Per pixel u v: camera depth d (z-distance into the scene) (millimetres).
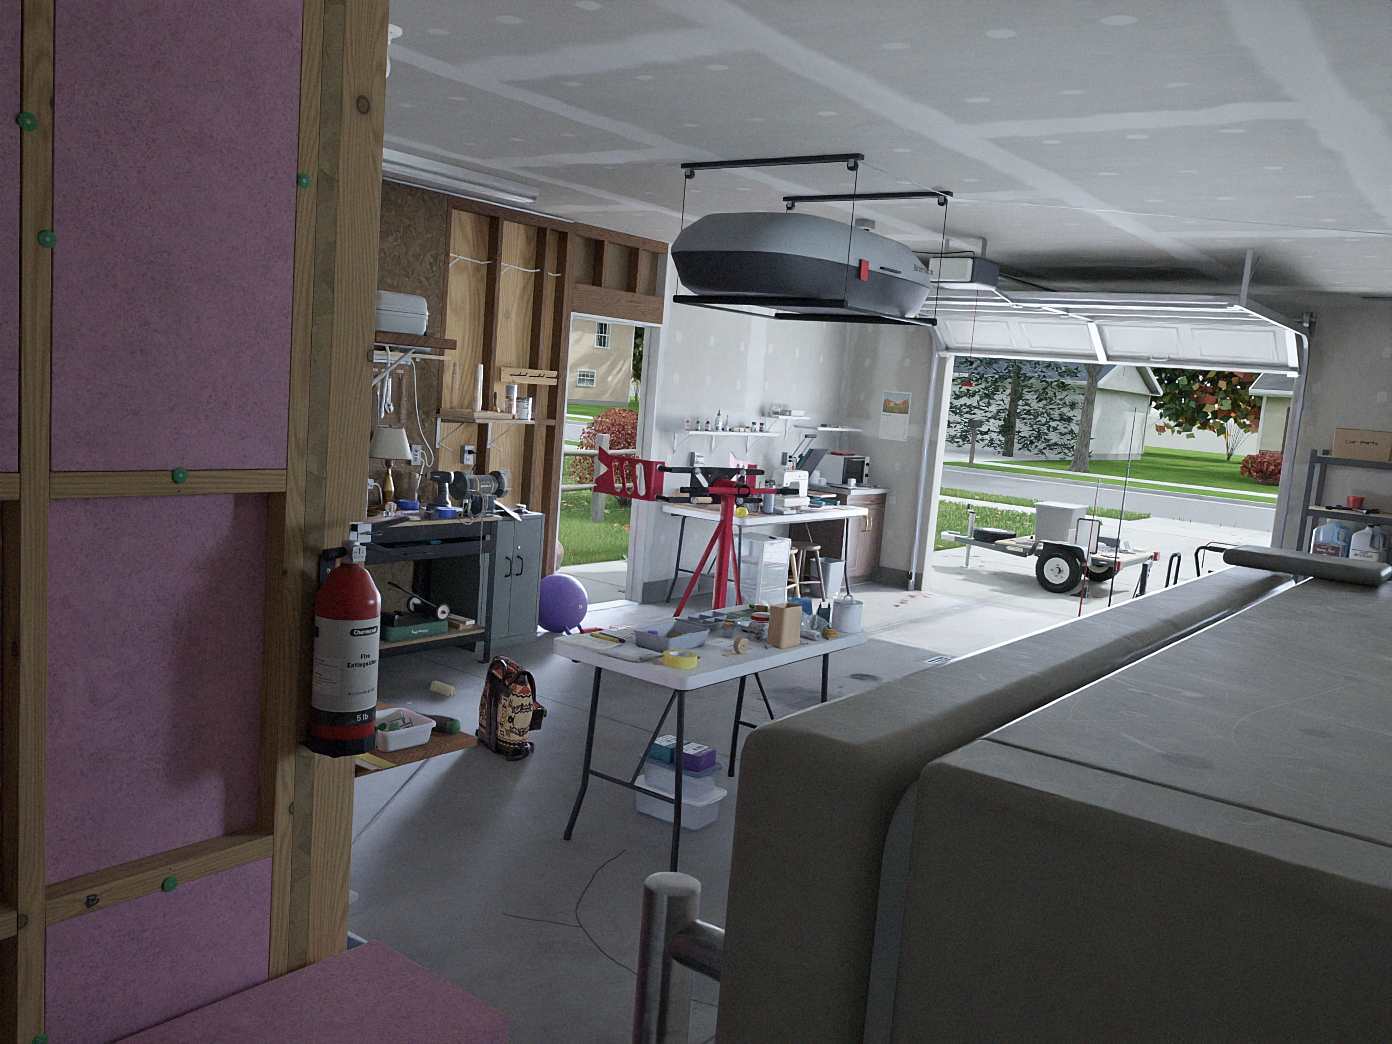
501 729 4968
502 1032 1913
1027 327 9125
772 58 3392
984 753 336
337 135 1906
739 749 5343
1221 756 353
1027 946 306
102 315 1648
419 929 3415
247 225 1804
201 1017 1847
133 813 1845
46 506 1623
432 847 3995
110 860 1825
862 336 10378
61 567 1701
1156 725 382
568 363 7615
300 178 1861
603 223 7460
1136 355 8859
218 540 1895
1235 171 4396
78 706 1750
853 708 387
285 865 2028
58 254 1590
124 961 1815
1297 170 4292
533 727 5006
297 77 1836
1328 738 384
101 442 1672
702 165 5091
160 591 1828
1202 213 5337
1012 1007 310
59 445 1626
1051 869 301
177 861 1869
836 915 344
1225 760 349
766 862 357
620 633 4209
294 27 1820
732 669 3870
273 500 1947
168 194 1699
